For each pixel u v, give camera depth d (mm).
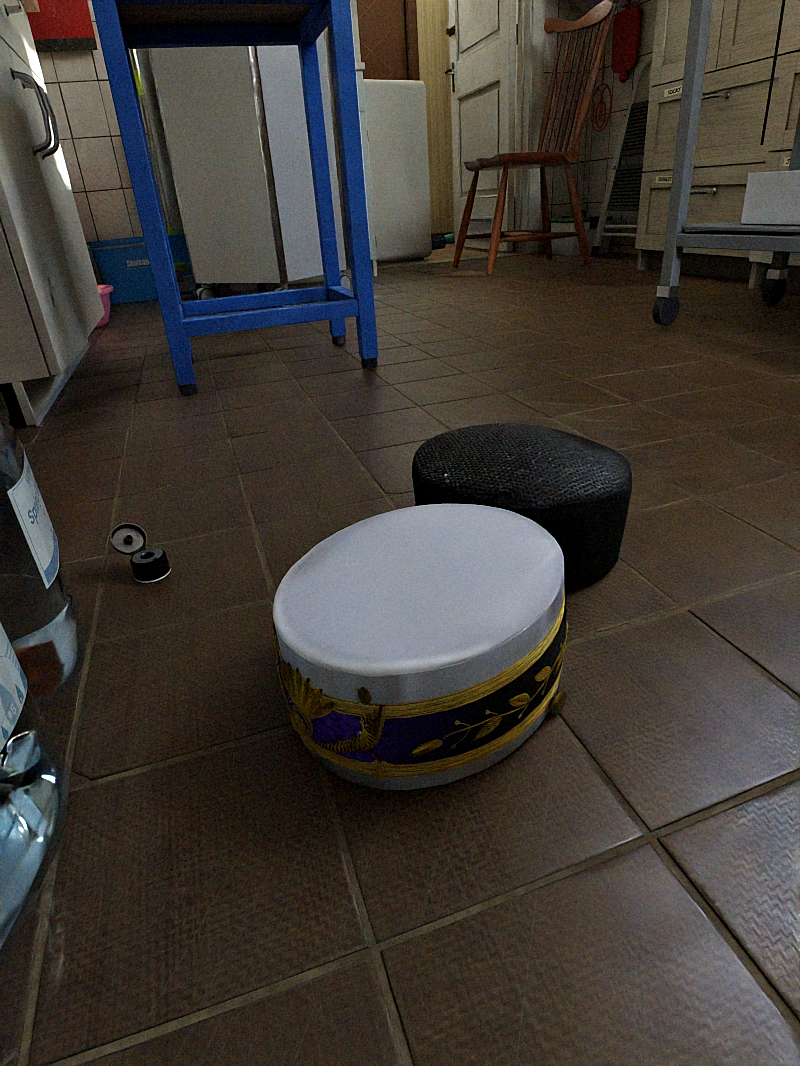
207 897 300
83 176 2576
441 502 513
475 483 493
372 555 395
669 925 274
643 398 962
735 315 1522
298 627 338
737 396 946
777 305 1617
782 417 851
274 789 356
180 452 876
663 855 305
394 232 3302
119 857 321
